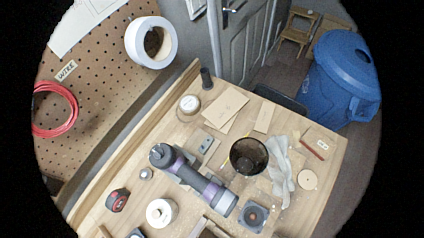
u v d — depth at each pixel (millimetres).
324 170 427
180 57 558
